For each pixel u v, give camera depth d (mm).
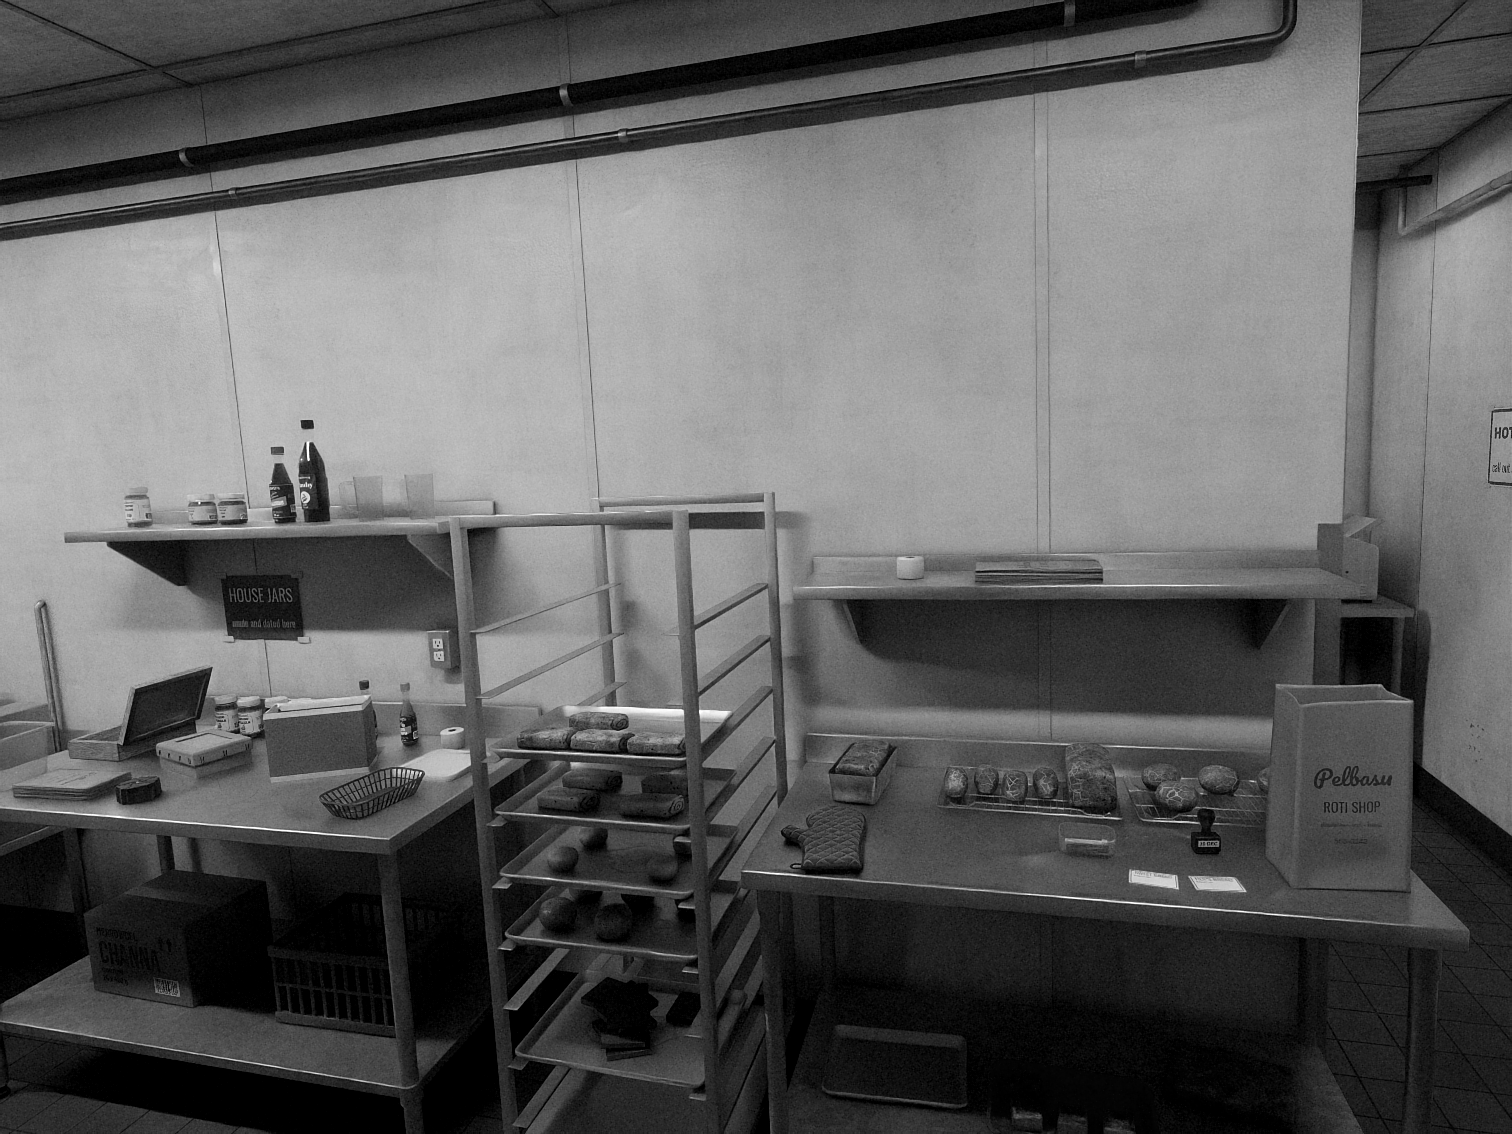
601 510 2427
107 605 3014
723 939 2577
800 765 2445
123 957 2515
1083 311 2111
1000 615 2254
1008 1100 1988
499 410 2540
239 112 2632
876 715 2371
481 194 2468
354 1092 2456
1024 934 2345
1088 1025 2235
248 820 2114
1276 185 1976
